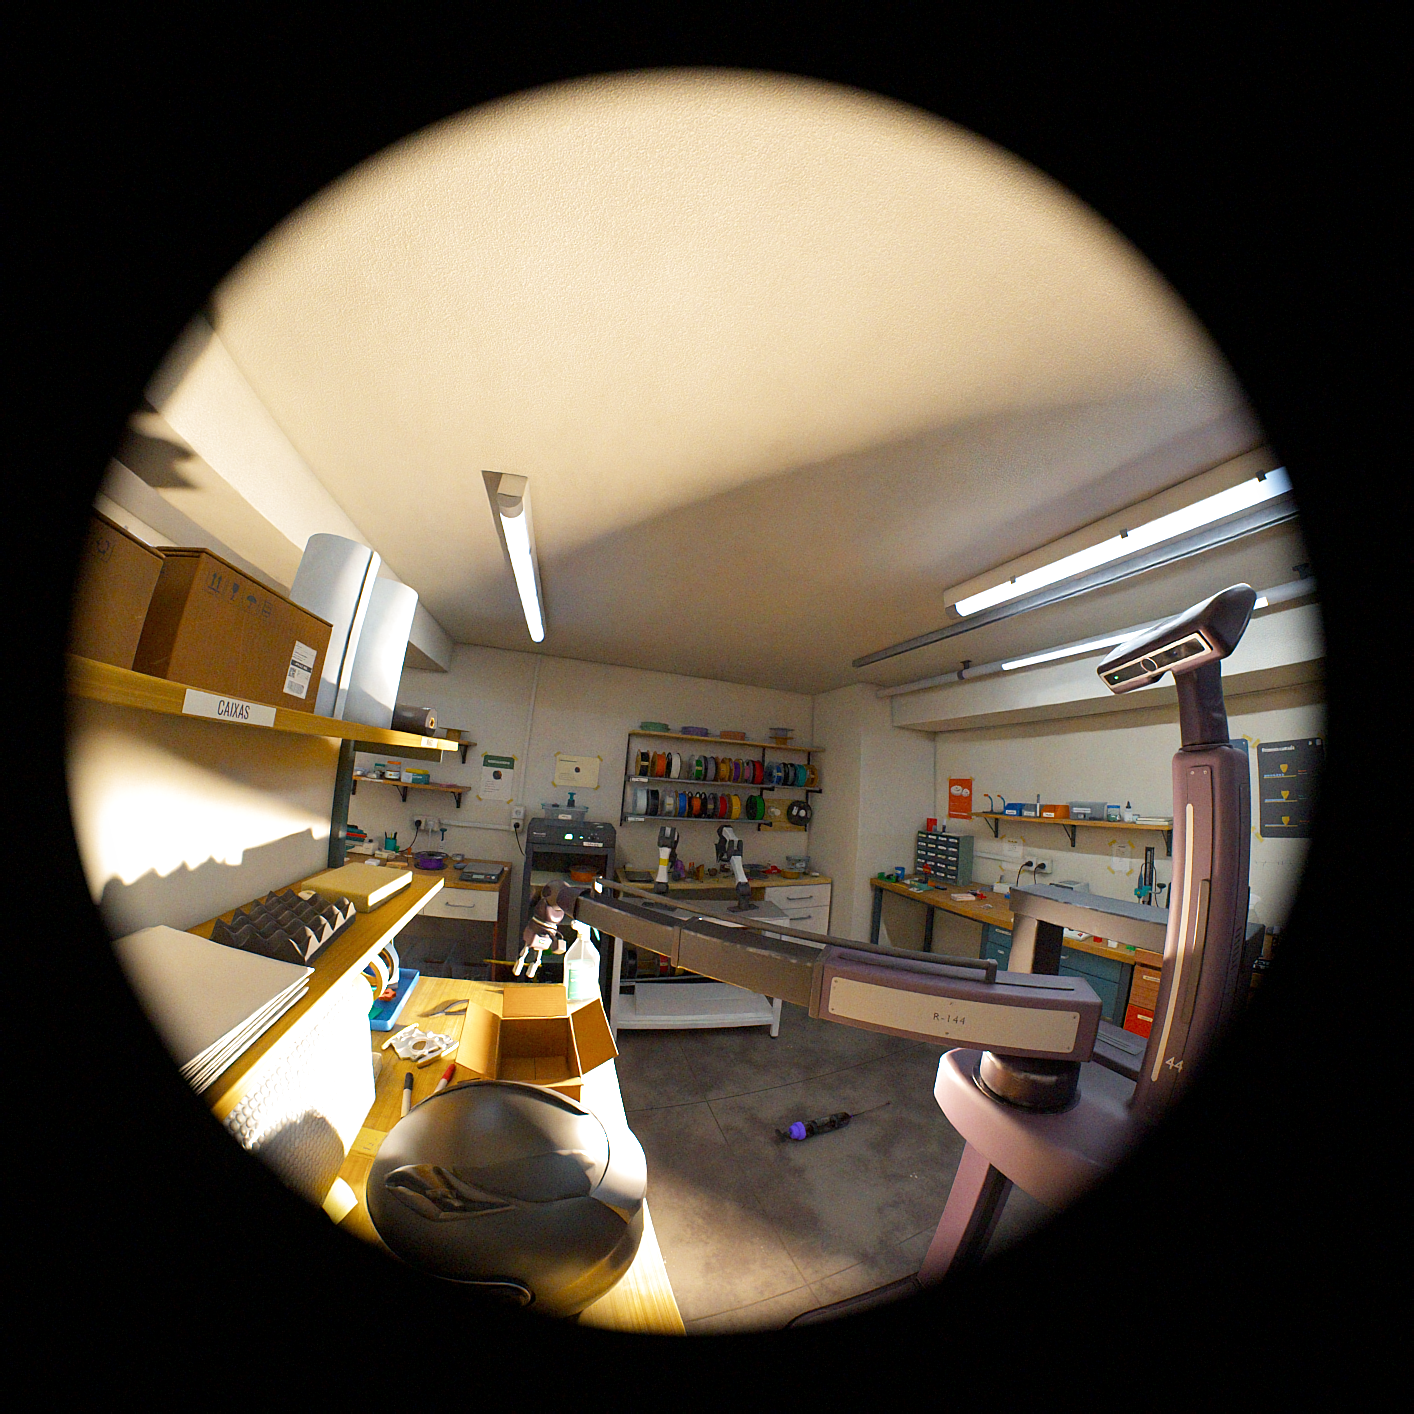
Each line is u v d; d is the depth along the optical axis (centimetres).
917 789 288.3
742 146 29.8
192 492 61.1
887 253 41.0
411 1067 59.3
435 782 246.7
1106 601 124.6
